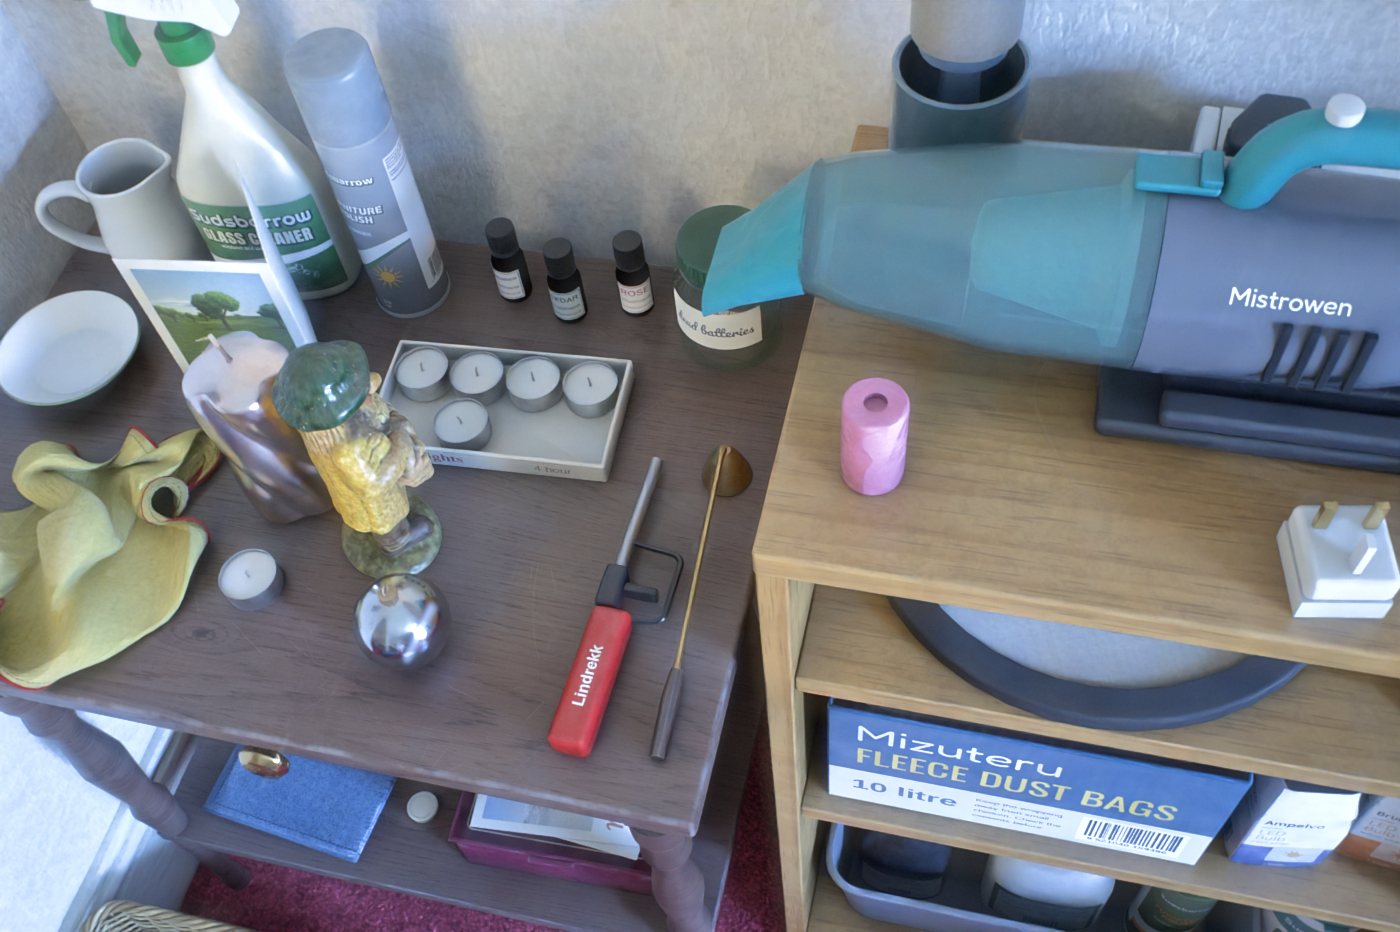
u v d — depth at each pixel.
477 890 1.191
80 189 0.958
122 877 1.265
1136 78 0.805
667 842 0.888
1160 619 0.637
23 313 1.055
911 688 0.791
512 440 0.918
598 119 0.936
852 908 1.259
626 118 0.929
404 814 1.237
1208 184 0.606
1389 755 0.742
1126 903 1.235
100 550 0.877
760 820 1.377
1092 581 0.651
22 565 0.893
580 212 1.020
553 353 0.938
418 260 0.955
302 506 0.881
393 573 0.814
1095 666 0.780
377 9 0.902
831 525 0.682
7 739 1.111
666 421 0.918
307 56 0.830
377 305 1.004
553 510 0.886
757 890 1.338
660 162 0.956
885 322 0.753
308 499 0.876
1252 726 0.758
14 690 0.855
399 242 0.933
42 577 0.884
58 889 1.208
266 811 1.240
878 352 0.741
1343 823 0.853
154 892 1.327
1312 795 0.831
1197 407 0.672
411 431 0.805
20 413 0.979
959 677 0.792
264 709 0.825
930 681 0.793
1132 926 1.199
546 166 0.987
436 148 1.000
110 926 1.235
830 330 0.753
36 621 0.869
